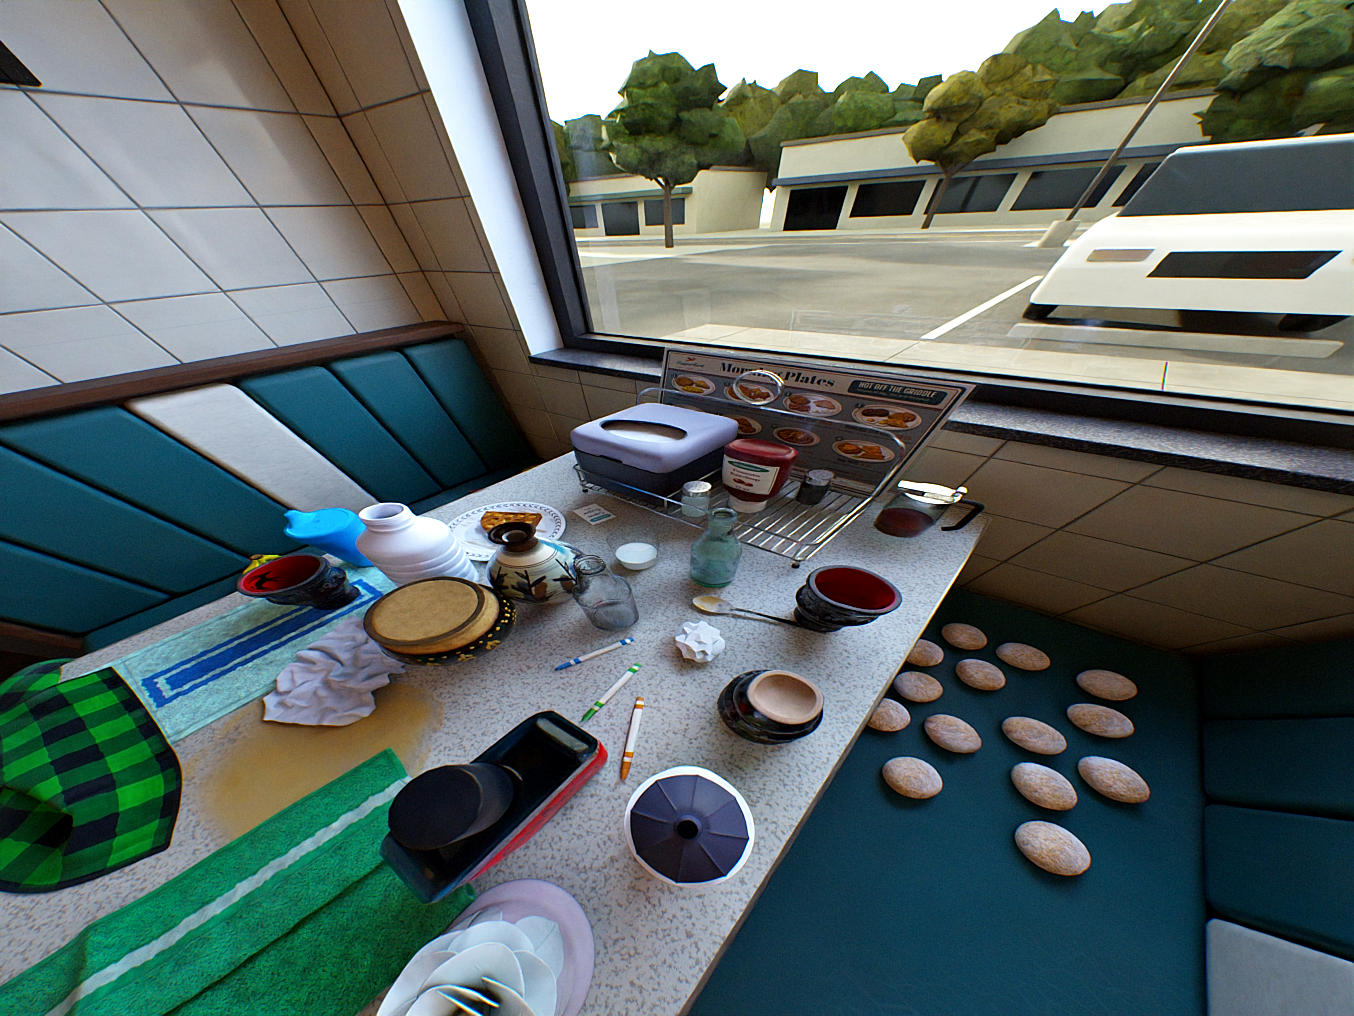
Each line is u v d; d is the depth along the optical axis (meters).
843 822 0.519
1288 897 0.395
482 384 1.094
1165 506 0.548
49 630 0.785
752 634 0.490
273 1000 0.263
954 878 0.472
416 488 1.136
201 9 0.558
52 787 0.364
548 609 0.535
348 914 0.294
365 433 0.961
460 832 0.193
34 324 0.623
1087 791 0.535
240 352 0.802
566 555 0.467
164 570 0.844
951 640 0.706
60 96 0.530
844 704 0.416
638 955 0.280
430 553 0.459
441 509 0.736
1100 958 0.418
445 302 0.978
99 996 0.264
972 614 0.773
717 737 0.395
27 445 0.632
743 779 0.365
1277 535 0.512
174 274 0.685
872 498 0.619
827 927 0.444
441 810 0.200
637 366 0.859
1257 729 0.526
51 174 0.558
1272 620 0.602
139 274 0.661
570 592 0.480
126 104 0.564
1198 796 0.527
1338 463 0.453
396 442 1.028
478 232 0.754
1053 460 0.572
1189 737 0.583
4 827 0.356
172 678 0.470
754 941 0.437
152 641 0.519
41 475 0.659
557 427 1.199
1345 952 0.353
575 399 1.036
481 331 1.000
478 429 1.165
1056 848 0.463
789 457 0.513
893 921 0.445
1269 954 0.377
